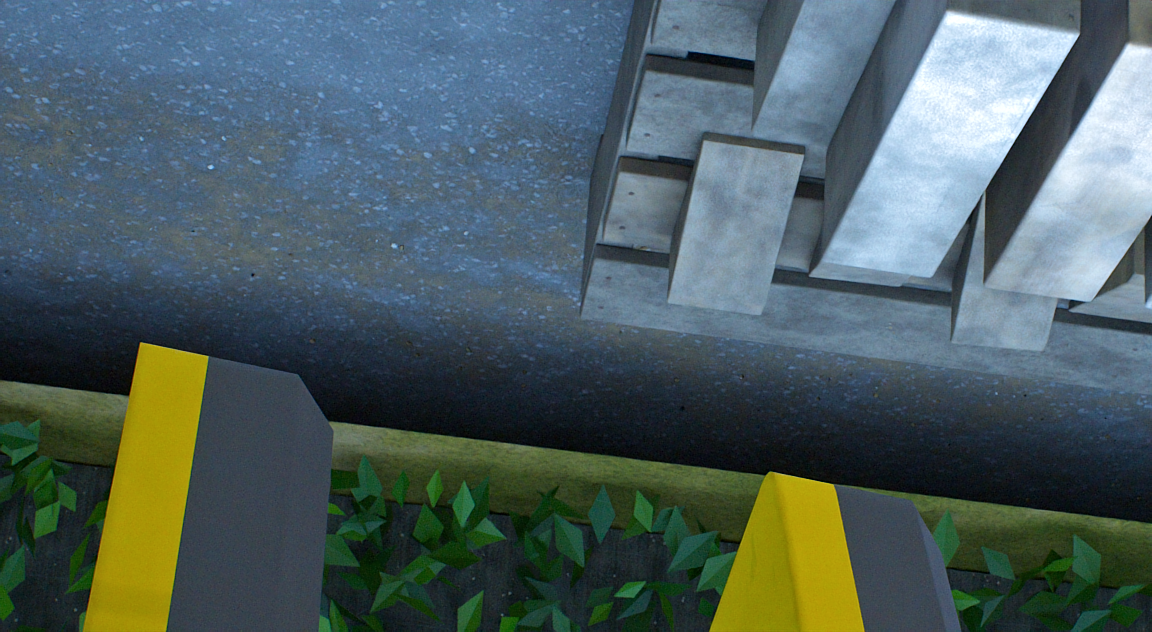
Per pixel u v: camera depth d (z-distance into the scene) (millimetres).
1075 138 1654
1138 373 2457
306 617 97
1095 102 1610
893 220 1777
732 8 1882
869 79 1740
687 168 2149
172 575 95
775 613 109
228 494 100
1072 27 1534
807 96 1810
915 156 1688
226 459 102
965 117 1636
